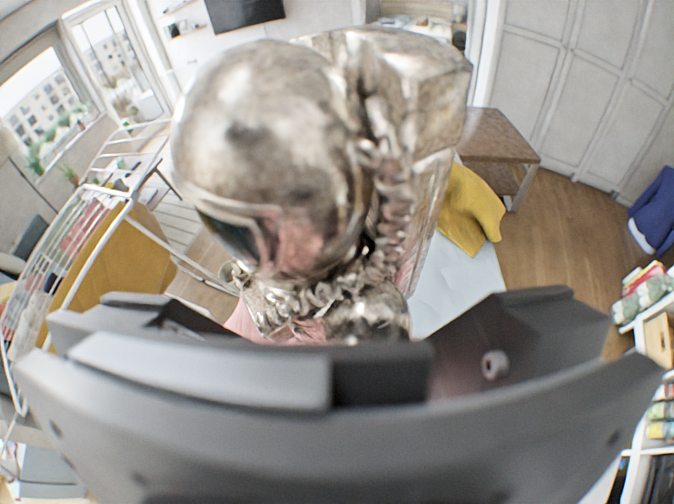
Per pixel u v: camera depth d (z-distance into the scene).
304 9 1.705
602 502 0.145
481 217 0.339
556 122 1.292
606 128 1.067
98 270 0.481
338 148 0.056
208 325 0.070
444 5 3.321
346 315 0.094
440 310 0.310
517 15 0.874
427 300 0.320
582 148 1.309
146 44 2.120
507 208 1.473
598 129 1.115
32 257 0.498
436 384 0.085
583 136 1.237
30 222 1.413
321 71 0.051
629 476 0.372
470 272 0.333
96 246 0.470
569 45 0.828
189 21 1.935
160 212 1.865
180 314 0.056
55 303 0.368
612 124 1.020
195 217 1.753
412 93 0.050
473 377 0.058
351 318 0.093
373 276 0.088
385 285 0.101
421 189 0.082
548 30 0.842
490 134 1.236
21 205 1.268
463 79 0.054
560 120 1.262
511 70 1.188
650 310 0.673
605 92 0.899
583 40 0.748
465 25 3.318
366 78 0.068
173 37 2.029
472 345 0.061
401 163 0.051
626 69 0.673
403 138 0.052
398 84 0.050
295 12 1.747
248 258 0.075
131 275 0.588
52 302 0.363
